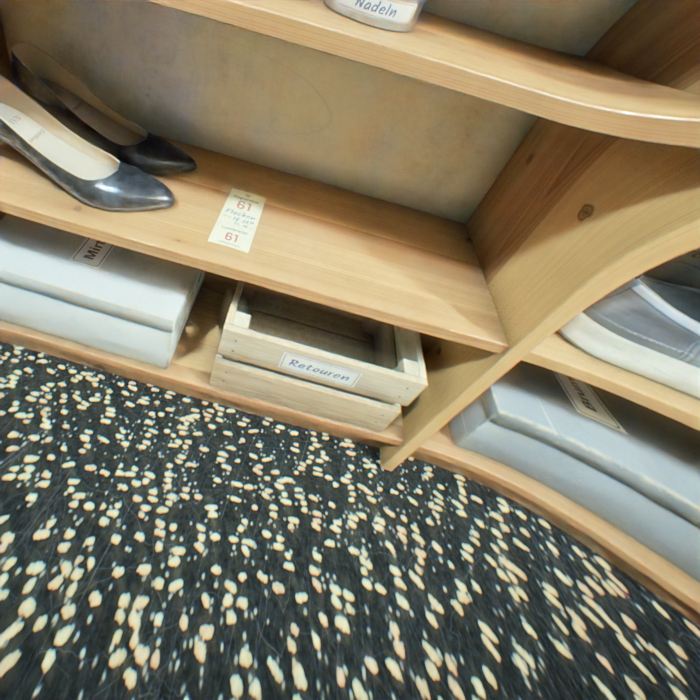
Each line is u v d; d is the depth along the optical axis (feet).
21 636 1.614
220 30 1.648
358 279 1.517
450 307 1.512
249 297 2.381
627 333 1.401
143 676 1.594
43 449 1.887
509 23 1.458
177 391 2.206
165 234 1.471
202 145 1.988
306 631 1.708
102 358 1.956
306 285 1.432
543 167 1.519
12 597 1.649
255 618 1.688
